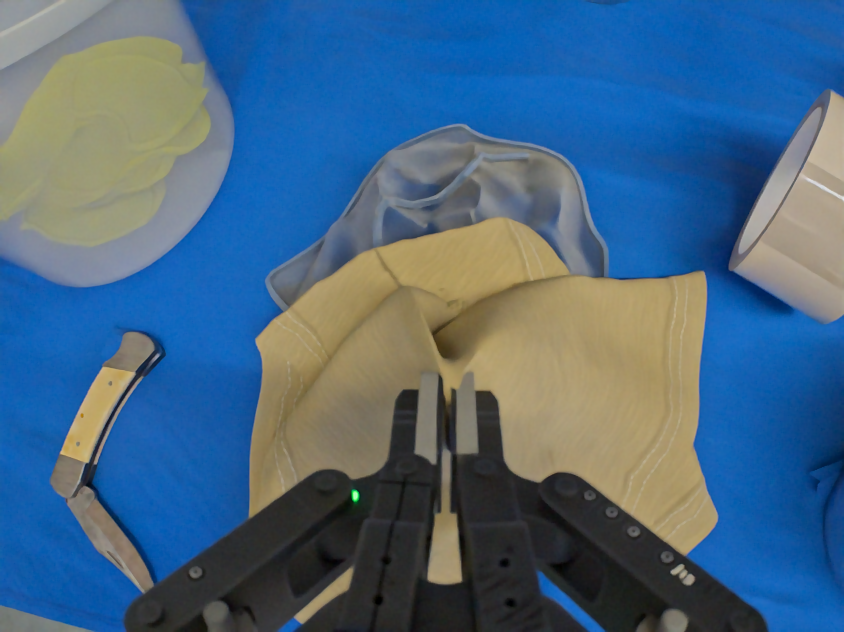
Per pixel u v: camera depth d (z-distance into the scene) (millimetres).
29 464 292
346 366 242
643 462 251
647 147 310
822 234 206
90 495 275
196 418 290
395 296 219
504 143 306
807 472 251
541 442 215
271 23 366
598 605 125
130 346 292
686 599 106
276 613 124
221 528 272
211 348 301
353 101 338
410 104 333
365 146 328
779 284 234
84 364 306
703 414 266
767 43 326
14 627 266
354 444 252
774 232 217
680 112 315
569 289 243
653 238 294
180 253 320
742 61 323
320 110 339
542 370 200
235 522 273
